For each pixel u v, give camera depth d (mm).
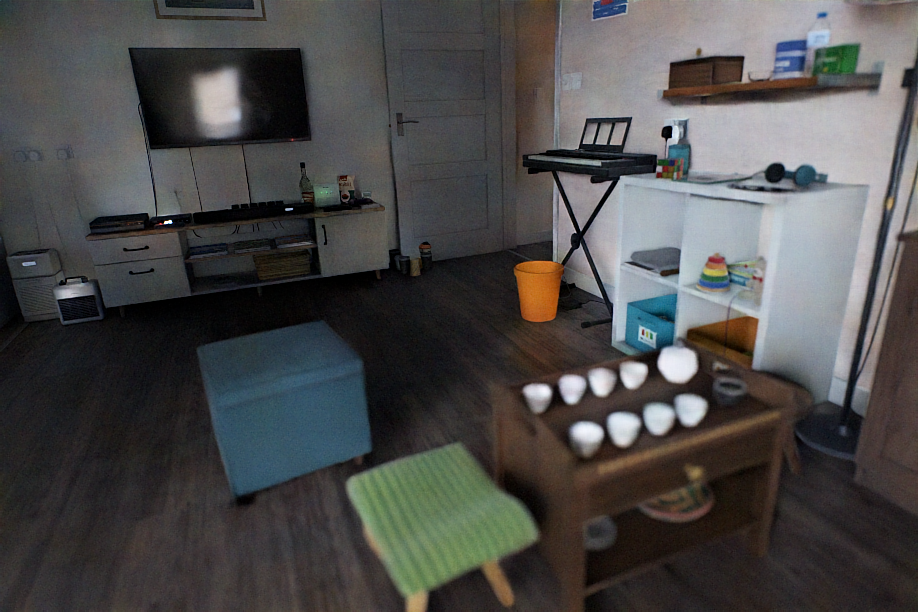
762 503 1260
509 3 3889
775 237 1661
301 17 3521
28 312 3179
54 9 3056
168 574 1342
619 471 1029
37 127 3177
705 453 1121
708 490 1333
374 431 1922
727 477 1359
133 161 3402
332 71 3681
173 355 2653
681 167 2138
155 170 3460
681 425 1161
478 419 1968
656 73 2529
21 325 3178
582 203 3240
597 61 2905
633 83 2679
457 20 3748
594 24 2880
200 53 3283
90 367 2559
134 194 3454
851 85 1757
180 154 3486
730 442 1142
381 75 3805
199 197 3519
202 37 3352
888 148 1687
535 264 2982
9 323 3222
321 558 1370
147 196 3484
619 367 1424
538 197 4544
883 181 1715
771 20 1971
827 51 1688
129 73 3267
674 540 1225
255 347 1683
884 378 1413
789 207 1626
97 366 2567
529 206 4536
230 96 3406
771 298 1712
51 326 3138
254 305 3346
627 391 1312
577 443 1054
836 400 1959
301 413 1566
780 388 1194
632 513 1314
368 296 3420
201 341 2814
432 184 4006
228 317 3154
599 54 2881
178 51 3239
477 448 1796
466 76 3883
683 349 1345
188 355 2645
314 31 3572
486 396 2128
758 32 2026
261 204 3607
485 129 4049
